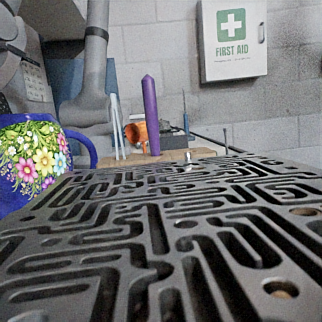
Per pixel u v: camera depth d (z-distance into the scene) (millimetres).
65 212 157
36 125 368
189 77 1882
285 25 1883
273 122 1965
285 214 126
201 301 88
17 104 1134
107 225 132
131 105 1883
